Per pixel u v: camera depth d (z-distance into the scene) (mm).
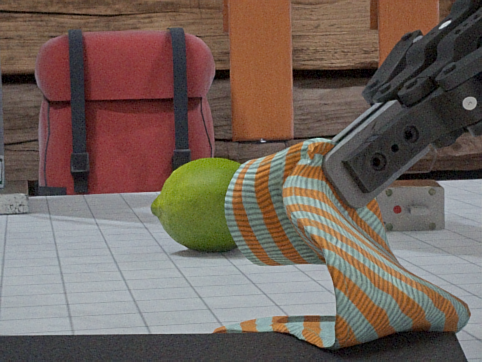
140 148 1981
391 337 446
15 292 677
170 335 458
